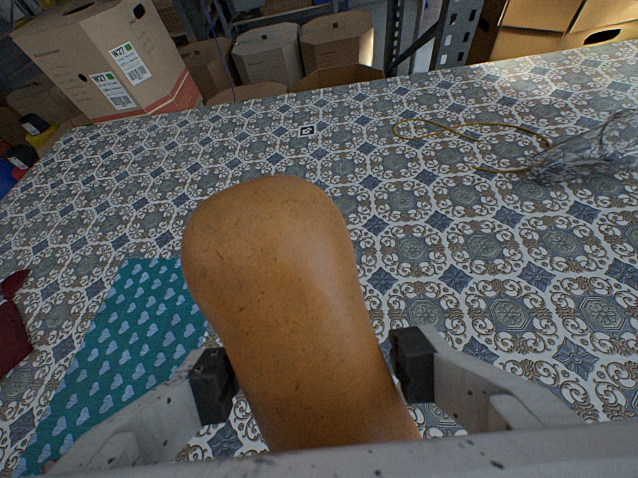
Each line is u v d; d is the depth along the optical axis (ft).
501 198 1.444
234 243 0.206
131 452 0.182
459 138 1.761
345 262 0.243
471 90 2.030
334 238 0.236
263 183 0.232
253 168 1.971
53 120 5.863
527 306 1.123
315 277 0.218
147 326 1.385
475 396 0.208
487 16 2.727
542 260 1.219
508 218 1.369
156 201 1.957
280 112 2.343
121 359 1.308
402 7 4.765
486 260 1.266
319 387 0.213
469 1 2.196
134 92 2.924
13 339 1.431
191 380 0.246
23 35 2.485
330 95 2.354
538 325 1.077
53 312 1.552
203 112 2.596
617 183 1.370
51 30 2.413
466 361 0.220
